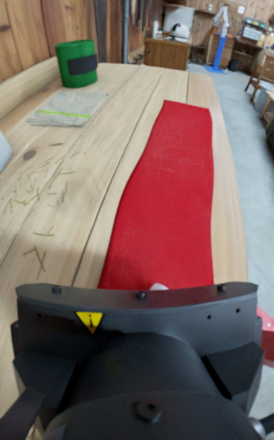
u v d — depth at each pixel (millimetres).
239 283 72
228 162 266
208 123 336
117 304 53
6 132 270
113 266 151
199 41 4034
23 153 236
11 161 222
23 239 152
